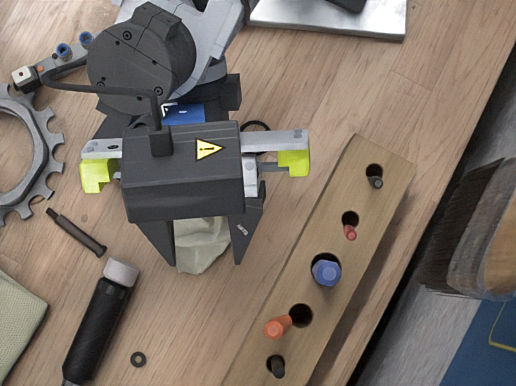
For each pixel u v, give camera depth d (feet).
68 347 2.439
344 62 2.514
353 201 2.197
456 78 2.510
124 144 1.562
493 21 2.526
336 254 2.185
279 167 2.020
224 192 1.521
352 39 2.520
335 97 2.504
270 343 2.165
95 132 2.495
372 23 2.474
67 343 2.440
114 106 1.698
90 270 2.459
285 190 2.480
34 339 2.441
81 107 2.502
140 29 1.614
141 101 1.677
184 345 2.440
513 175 0.902
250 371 2.158
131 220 1.556
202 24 1.733
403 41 2.520
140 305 2.450
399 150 2.490
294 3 2.480
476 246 0.910
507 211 0.870
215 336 2.442
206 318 2.447
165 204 1.532
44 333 2.442
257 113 2.500
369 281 2.456
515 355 1.047
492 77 2.510
